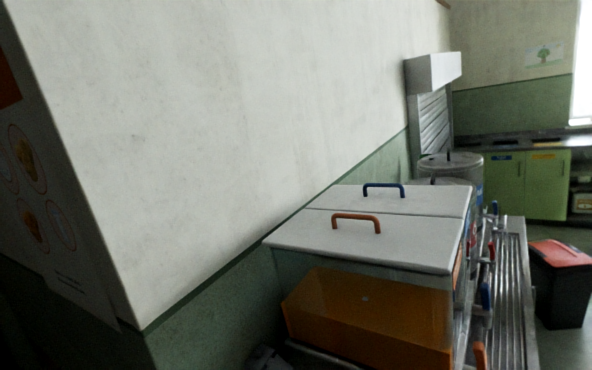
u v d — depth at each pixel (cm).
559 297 185.6
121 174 50.7
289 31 89.4
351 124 126.3
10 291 134.8
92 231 49.9
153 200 55.4
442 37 299.8
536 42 300.9
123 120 50.9
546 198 295.3
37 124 46.9
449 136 315.3
